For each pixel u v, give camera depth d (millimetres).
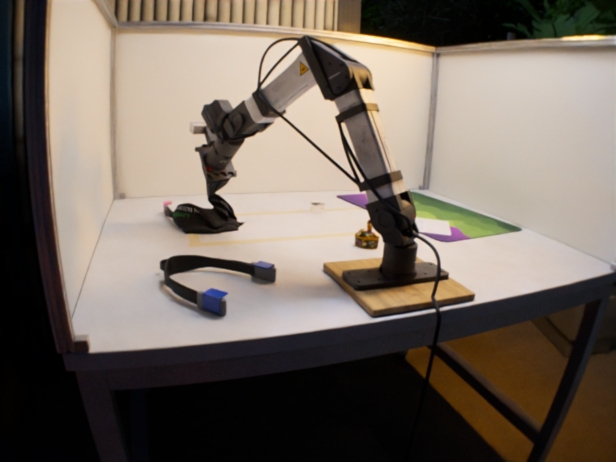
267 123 909
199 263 806
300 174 1537
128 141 1317
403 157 1650
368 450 1336
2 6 1110
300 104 1462
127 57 1237
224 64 1342
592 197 966
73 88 662
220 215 1096
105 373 545
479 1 5069
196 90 1339
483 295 744
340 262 848
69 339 504
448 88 1525
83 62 745
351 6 1515
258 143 1457
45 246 463
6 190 1293
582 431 1320
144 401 1210
